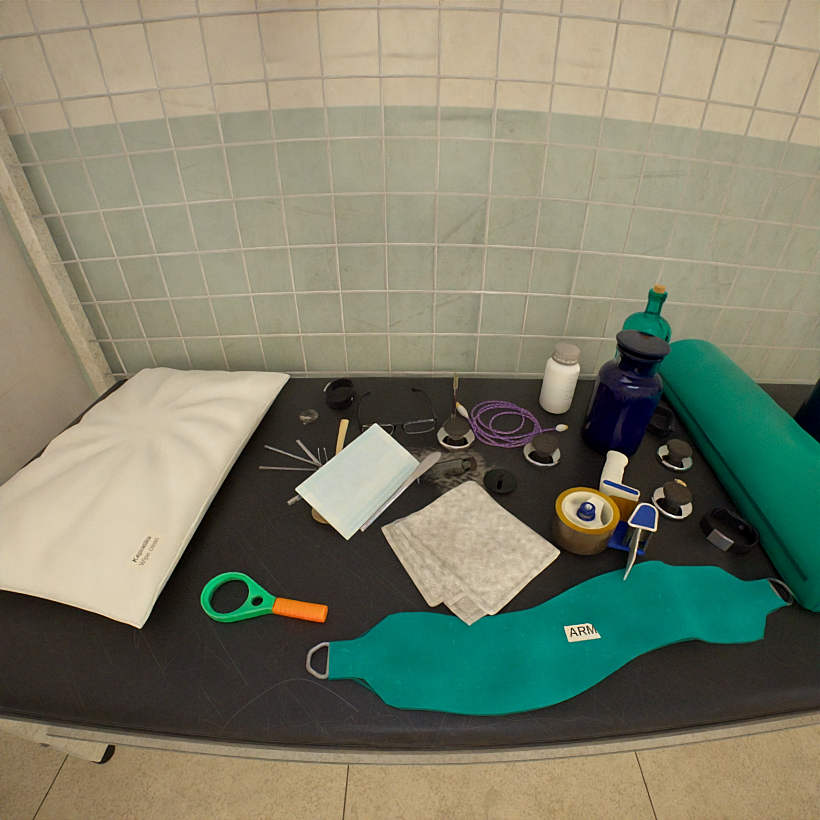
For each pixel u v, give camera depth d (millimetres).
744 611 396
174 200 752
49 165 695
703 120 614
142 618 353
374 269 856
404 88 649
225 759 672
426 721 328
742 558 463
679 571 447
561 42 601
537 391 801
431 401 724
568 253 831
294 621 407
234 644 380
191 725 317
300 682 354
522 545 476
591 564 470
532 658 364
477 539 489
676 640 371
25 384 824
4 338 769
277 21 582
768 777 626
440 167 732
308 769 668
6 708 315
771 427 551
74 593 354
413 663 368
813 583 386
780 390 823
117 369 993
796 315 903
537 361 993
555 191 755
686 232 793
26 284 816
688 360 752
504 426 708
